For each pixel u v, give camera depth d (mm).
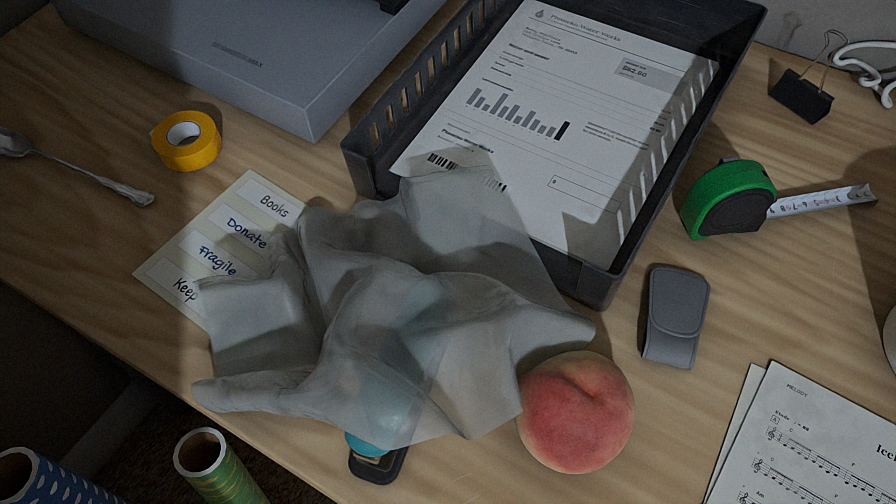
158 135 627
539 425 428
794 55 691
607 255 560
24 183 626
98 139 653
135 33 659
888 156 618
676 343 506
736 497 461
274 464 1237
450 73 679
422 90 644
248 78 619
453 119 646
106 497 560
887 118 643
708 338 526
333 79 616
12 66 710
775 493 462
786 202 583
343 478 476
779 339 525
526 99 659
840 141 629
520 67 682
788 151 624
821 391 499
